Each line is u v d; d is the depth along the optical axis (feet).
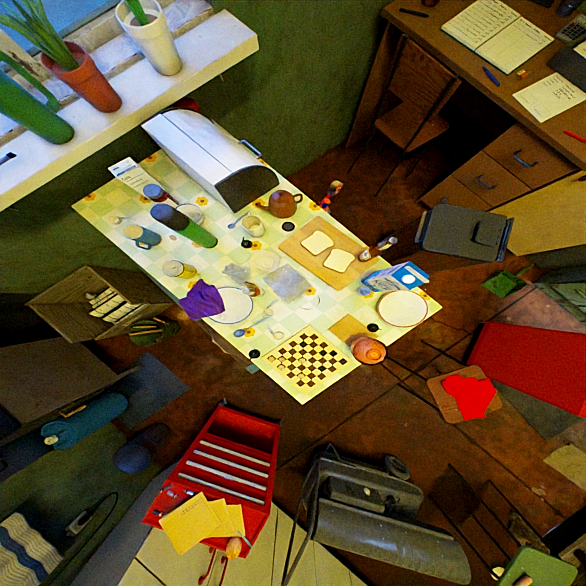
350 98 3.832
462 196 3.932
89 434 3.887
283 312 2.366
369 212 4.938
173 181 2.442
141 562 2.459
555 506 4.608
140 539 2.695
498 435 4.683
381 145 5.022
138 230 2.251
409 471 4.265
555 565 3.124
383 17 2.805
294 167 4.759
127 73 1.795
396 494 3.793
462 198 3.965
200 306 2.287
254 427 4.301
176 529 2.463
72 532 3.061
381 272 2.029
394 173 4.987
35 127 1.576
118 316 4.272
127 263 4.219
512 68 2.480
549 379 3.114
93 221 2.416
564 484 4.632
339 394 4.723
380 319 2.364
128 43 1.760
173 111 1.884
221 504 2.597
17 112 1.452
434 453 4.661
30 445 3.525
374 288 2.241
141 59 1.803
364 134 4.911
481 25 2.500
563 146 2.481
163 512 2.662
